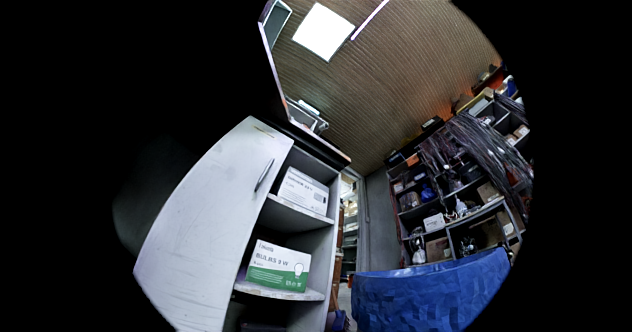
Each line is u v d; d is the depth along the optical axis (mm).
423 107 1358
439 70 881
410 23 592
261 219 536
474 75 639
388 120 1683
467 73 690
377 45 940
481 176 573
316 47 1053
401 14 544
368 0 519
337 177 550
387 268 1261
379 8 546
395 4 468
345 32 867
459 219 489
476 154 554
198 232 156
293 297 203
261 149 355
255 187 270
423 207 1103
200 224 166
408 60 962
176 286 72
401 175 1540
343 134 2038
